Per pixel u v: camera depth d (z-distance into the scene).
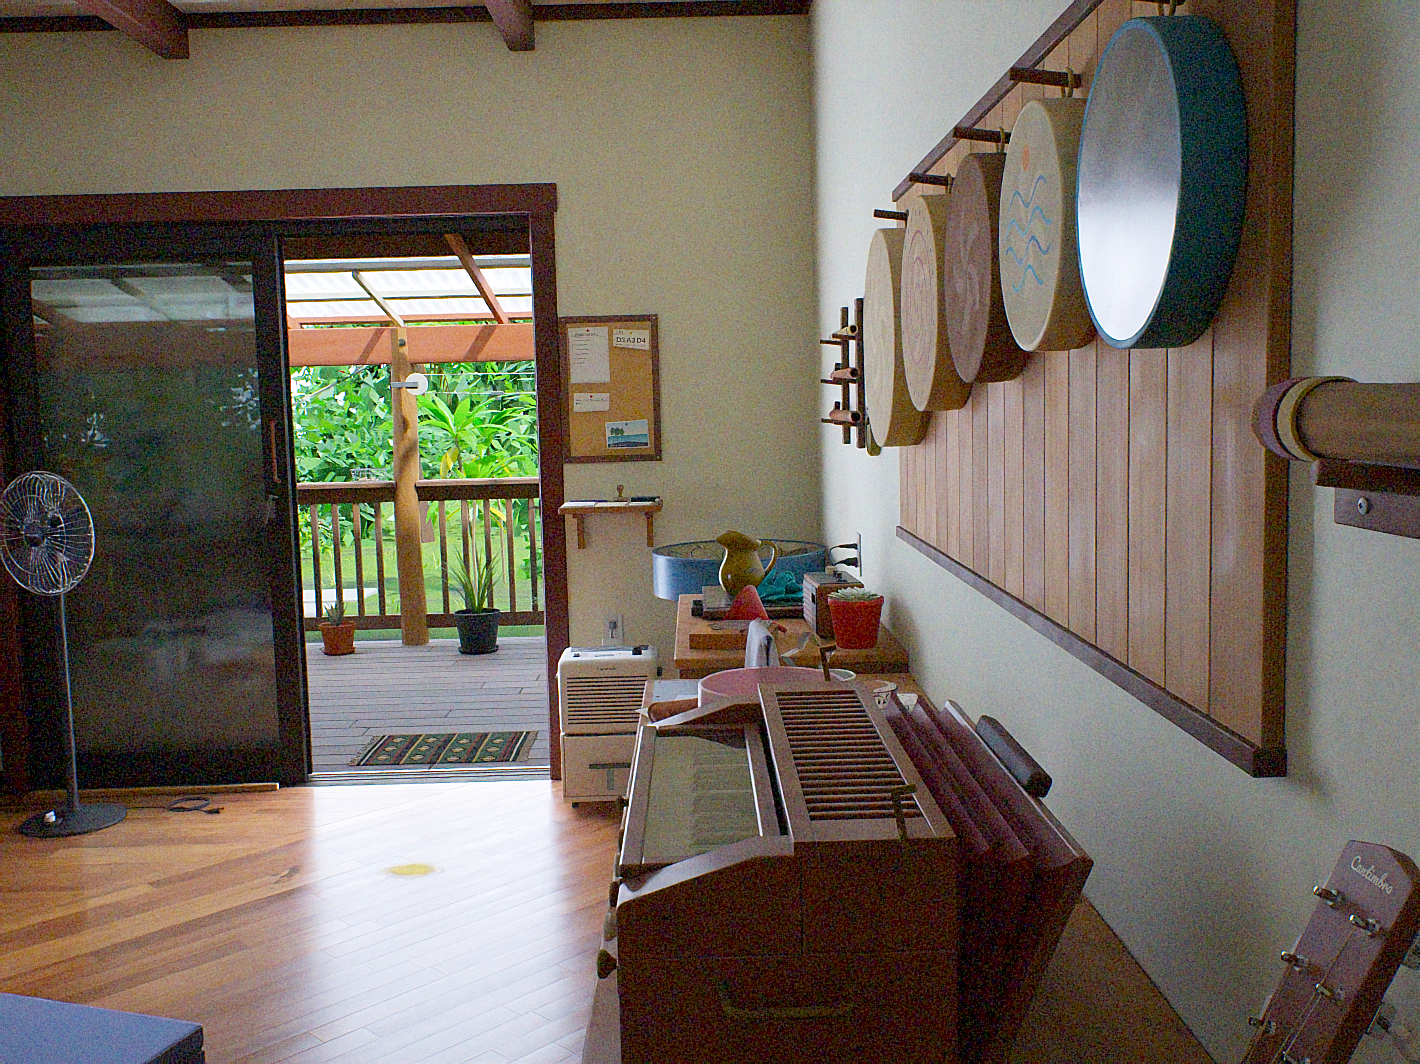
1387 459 0.715
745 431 4.641
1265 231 0.935
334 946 3.325
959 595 2.158
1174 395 1.120
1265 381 0.941
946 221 1.886
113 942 3.386
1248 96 0.957
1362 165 0.832
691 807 1.325
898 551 2.801
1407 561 0.792
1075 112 1.288
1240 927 1.055
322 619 7.522
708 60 4.517
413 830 4.218
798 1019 0.982
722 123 4.538
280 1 4.367
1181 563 1.114
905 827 0.995
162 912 3.581
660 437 4.621
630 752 4.352
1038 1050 1.135
